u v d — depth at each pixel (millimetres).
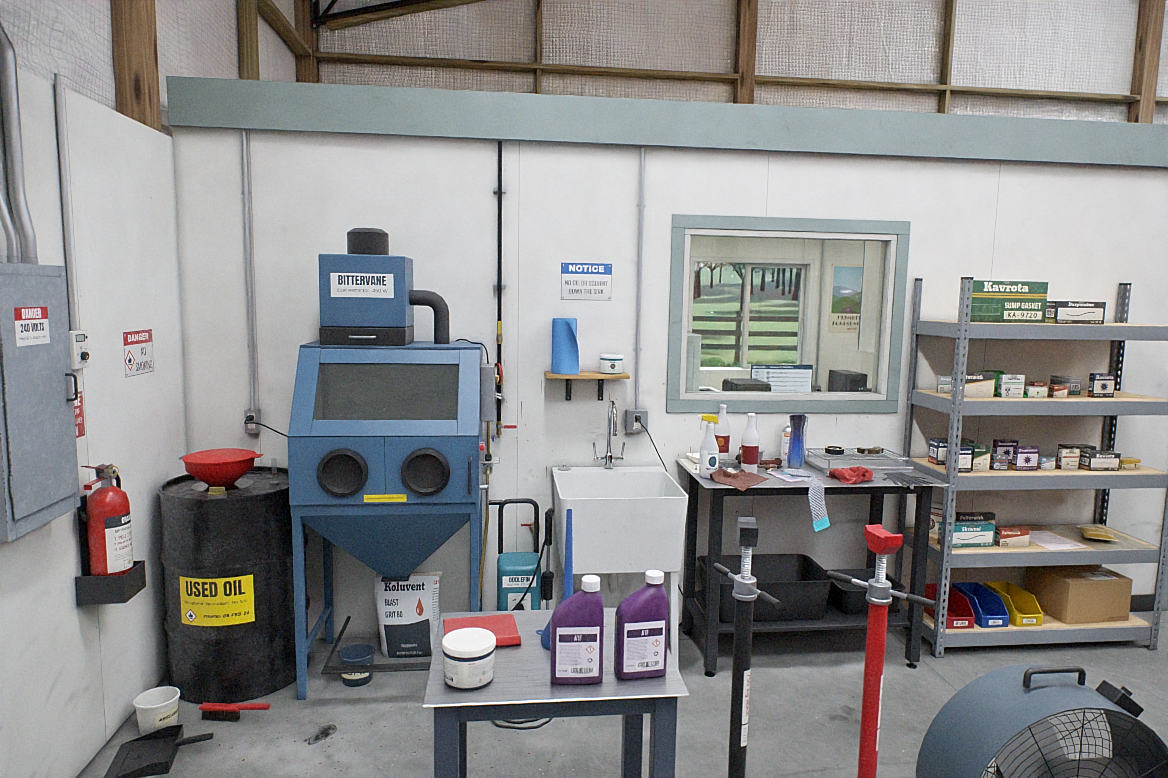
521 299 3689
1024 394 3711
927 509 3489
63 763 2588
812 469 3680
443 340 3442
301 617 3167
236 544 3106
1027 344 4021
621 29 6303
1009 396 3676
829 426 3951
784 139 3699
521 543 3841
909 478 3522
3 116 2247
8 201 2288
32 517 2248
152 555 3241
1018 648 3814
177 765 2760
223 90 3386
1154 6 6676
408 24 6094
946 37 6578
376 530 3210
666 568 3329
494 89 6250
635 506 3260
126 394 3011
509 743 2932
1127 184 3974
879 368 3978
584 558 3277
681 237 3733
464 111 3513
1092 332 3582
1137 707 2059
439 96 3493
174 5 3734
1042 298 3654
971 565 3661
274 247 3530
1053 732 2016
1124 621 3871
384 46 6104
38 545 2443
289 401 3624
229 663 3152
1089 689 2079
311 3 5908
